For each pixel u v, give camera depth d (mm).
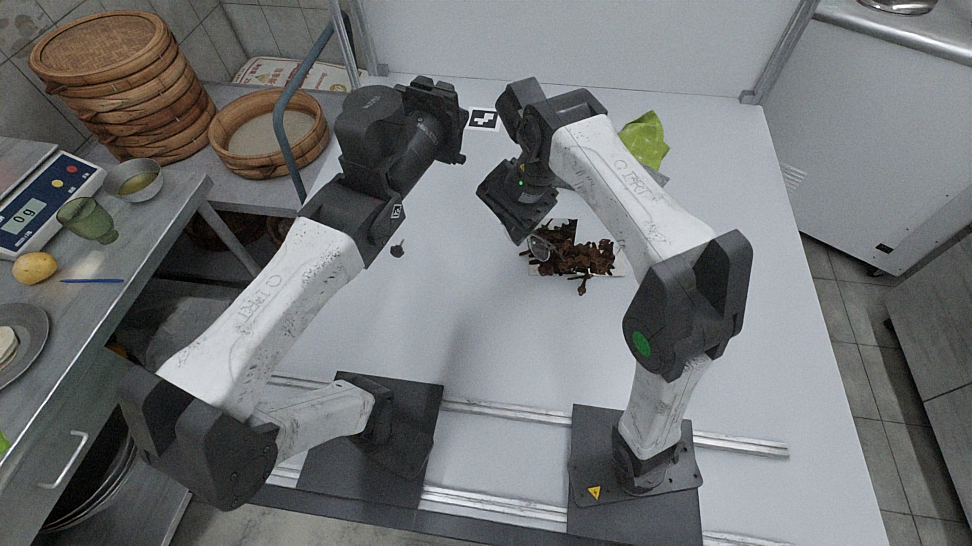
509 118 564
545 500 707
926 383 1497
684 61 1202
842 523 684
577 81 1295
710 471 727
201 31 2026
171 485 1324
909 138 1496
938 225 1611
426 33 1243
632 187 410
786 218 1019
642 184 412
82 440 913
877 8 1396
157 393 345
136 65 1244
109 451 1320
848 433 757
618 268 938
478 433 766
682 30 1138
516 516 695
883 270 1870
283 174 1424
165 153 1438
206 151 1510
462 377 821
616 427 602
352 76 1159
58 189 1087
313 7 2068
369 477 705
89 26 1316
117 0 1632
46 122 1450
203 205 1239
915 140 1489
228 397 348
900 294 1646
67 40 1275
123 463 1226
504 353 846
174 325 1550
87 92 1232
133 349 1453
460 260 967
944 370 1438
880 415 1603
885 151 1565
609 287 924
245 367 363
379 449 710
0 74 1316
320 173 1121
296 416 472
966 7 1408
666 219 389
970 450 1326
